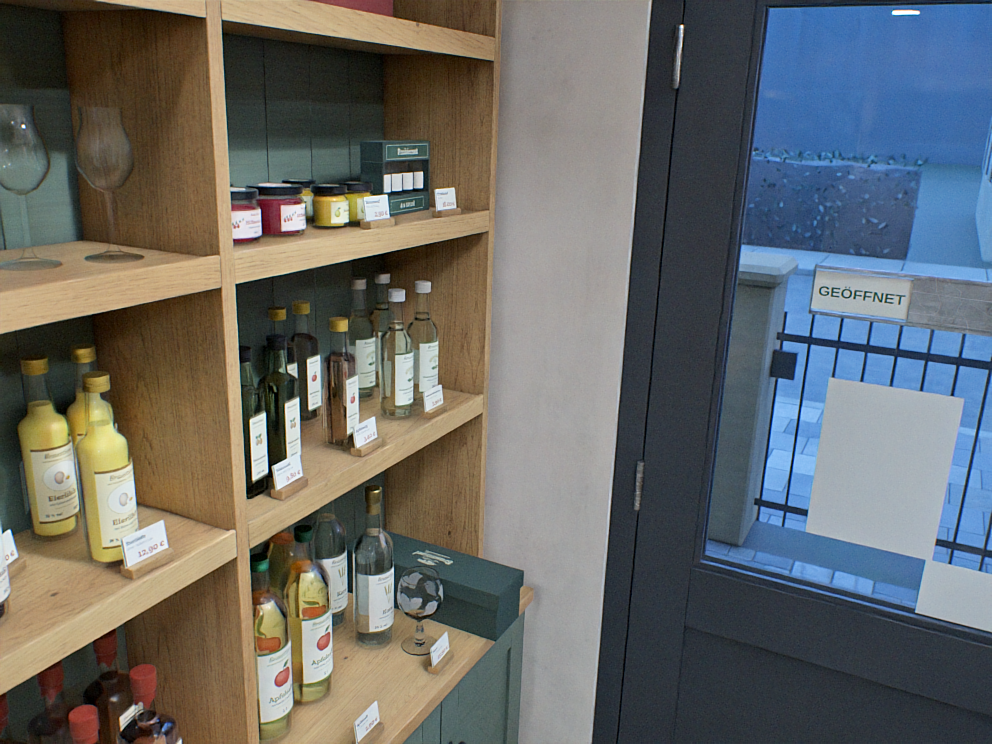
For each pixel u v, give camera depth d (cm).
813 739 167.4
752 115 144.7
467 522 180.5
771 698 169.4
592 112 155.9
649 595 174.6
